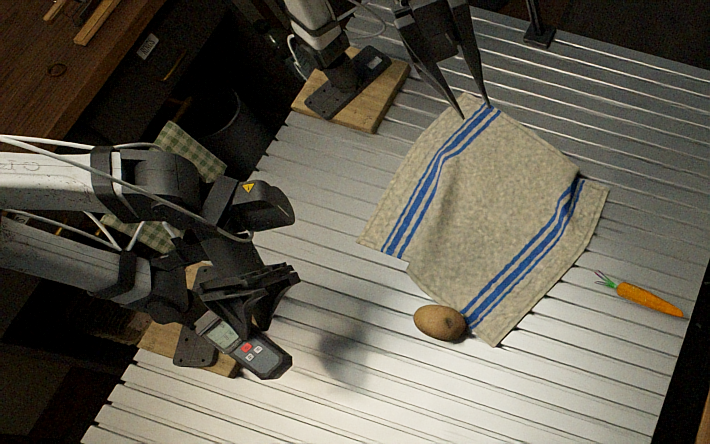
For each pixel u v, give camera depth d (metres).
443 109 1.057
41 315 1.553
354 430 0.869
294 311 0.927
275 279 0.722
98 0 1.196
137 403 0.876
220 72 1.759
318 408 0.879
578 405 0.888
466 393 0.890
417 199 0.992
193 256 0.711
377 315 0.928
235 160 1.709
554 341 0.932
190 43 1.351
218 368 0.877
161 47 1.289
